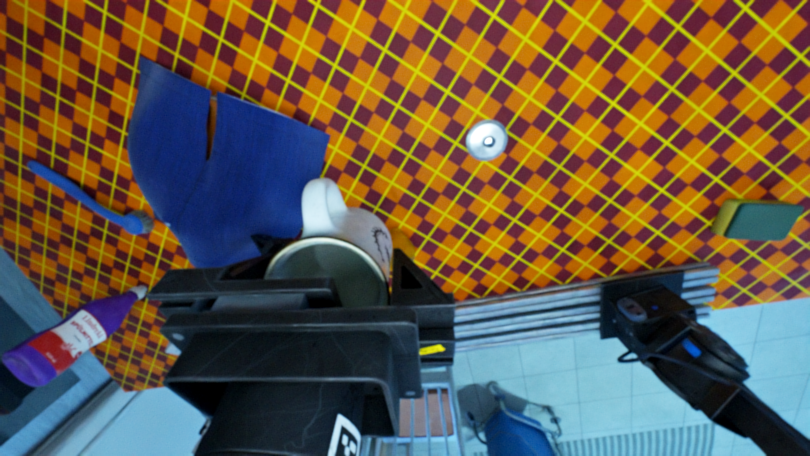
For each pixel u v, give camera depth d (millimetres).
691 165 477
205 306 132
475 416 2081
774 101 434
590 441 2098
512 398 1984
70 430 811
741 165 472
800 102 432
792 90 427
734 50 413
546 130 471
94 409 865
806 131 446
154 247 613
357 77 460
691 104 443
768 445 311
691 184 489
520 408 2017
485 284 593
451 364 158
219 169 452
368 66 453
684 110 447
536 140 478
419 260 582
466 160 499
